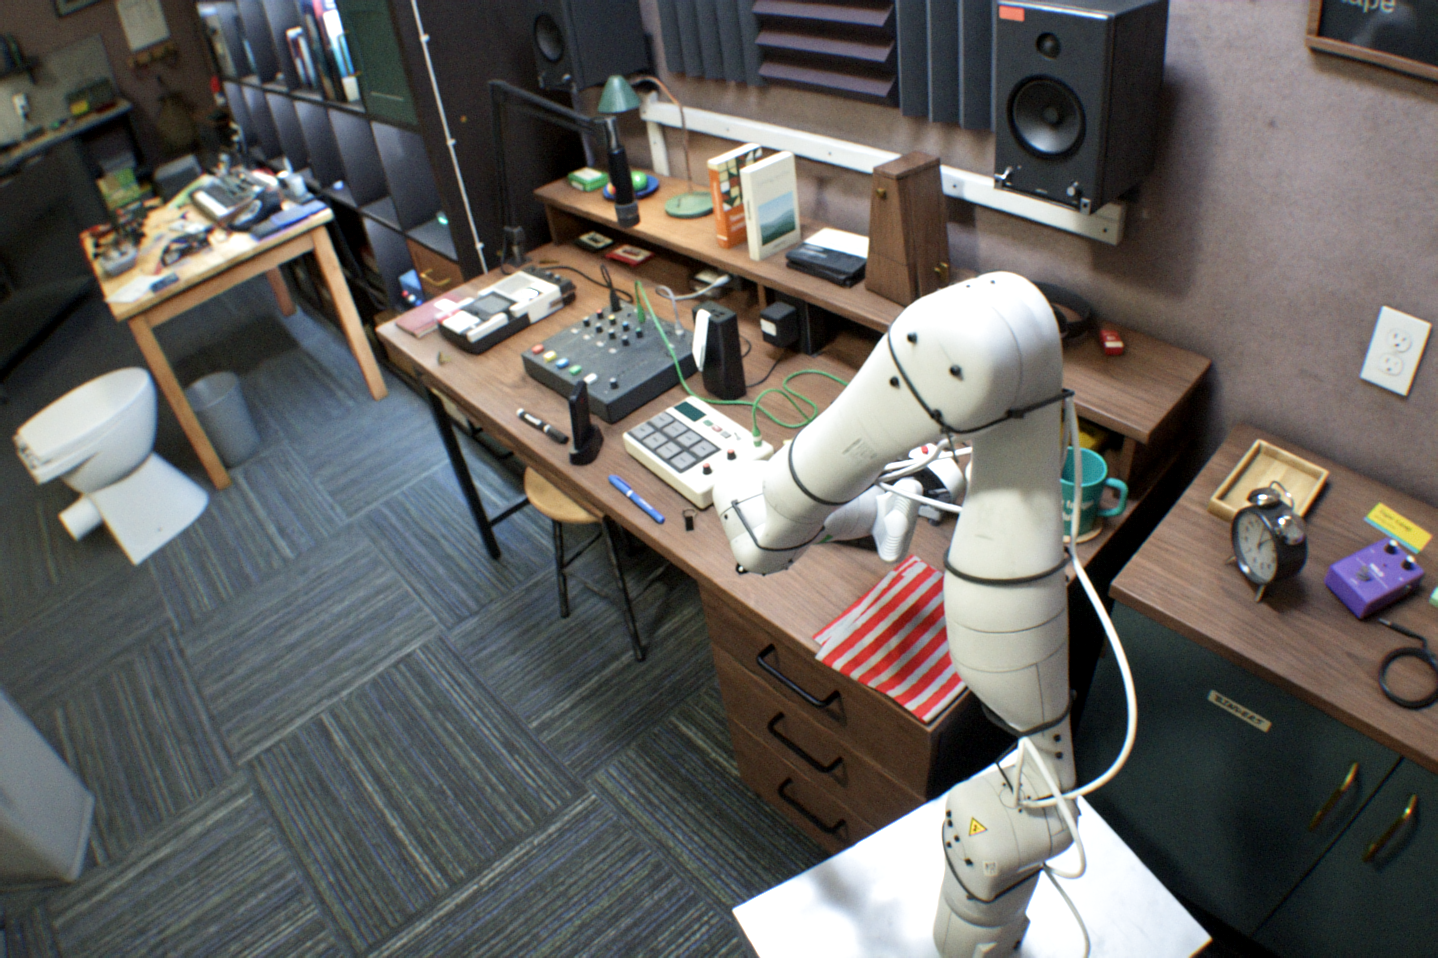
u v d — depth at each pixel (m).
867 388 0.594
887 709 1.013
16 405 3.452
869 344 1.605
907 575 1.152
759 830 1.647
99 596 2.356
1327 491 1.092
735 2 1.549
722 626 1.306
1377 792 0.843
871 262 1.425
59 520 2.691
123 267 2.491
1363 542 1.010
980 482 0.625
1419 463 1.041
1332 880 0.954
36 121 4.394
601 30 1.665
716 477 1.295
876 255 1.406
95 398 2.337
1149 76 0.991
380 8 1.732
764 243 1.588
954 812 0.697
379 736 1.900
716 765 1.776
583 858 1.630
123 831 1.701
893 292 1.416
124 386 2.373
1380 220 0.938
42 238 4.354
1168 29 1.026
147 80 4.819
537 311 1.794
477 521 2.238
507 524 2.440
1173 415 1.239
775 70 1.549
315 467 2.759
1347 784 0.836
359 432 2.889
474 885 1.595
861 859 0.980
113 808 1.752
